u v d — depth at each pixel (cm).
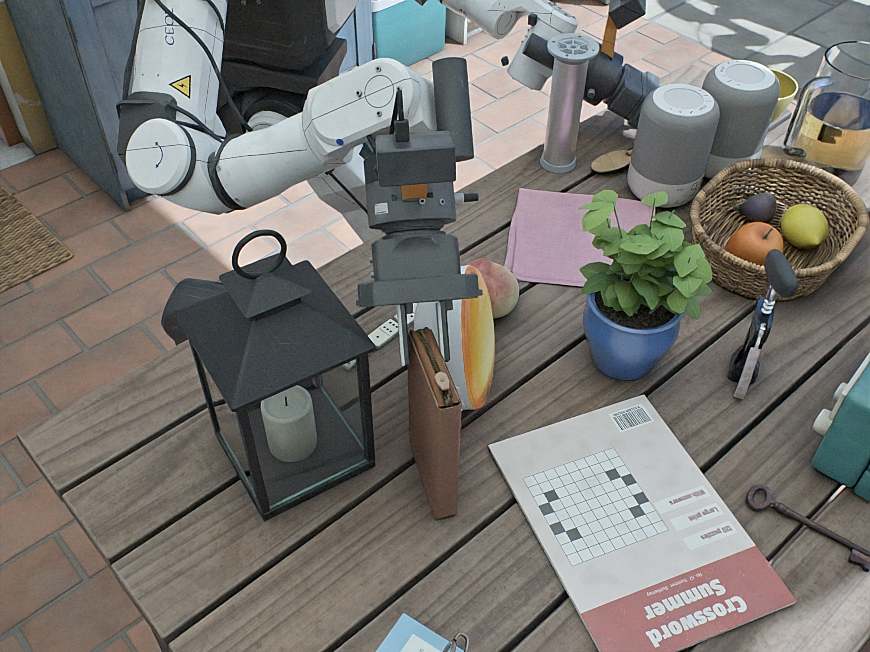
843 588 91.8
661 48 317.6
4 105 264.9
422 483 100.4
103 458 102.6
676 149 125.8
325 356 85.1
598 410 107.0
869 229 131.8
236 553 94.1
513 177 140.6
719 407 108.2
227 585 91.6
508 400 108.9
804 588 91.7
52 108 256.4
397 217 84.5
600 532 95.4
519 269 124.6
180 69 94.3
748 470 101.9
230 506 98.2
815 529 96.0
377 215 85.7
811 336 116.6
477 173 265.3
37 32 231.7
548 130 137.9
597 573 92.0
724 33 325.0
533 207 134.5
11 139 272.0
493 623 88.8
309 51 122.3
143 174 92.4
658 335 103.5
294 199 256.2
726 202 133.6
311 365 84.5
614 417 106.3
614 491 99.0
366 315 119.0
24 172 264.4
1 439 196.2
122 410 107.5
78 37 213.0
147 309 224.7
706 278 97.5
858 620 89.4
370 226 87.5
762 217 128.9
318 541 95.2
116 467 101.8
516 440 103.8
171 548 94.5
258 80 130.3
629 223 132.1
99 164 248.3
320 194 140.8
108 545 94.8
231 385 82.4
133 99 94.2
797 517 96.6
